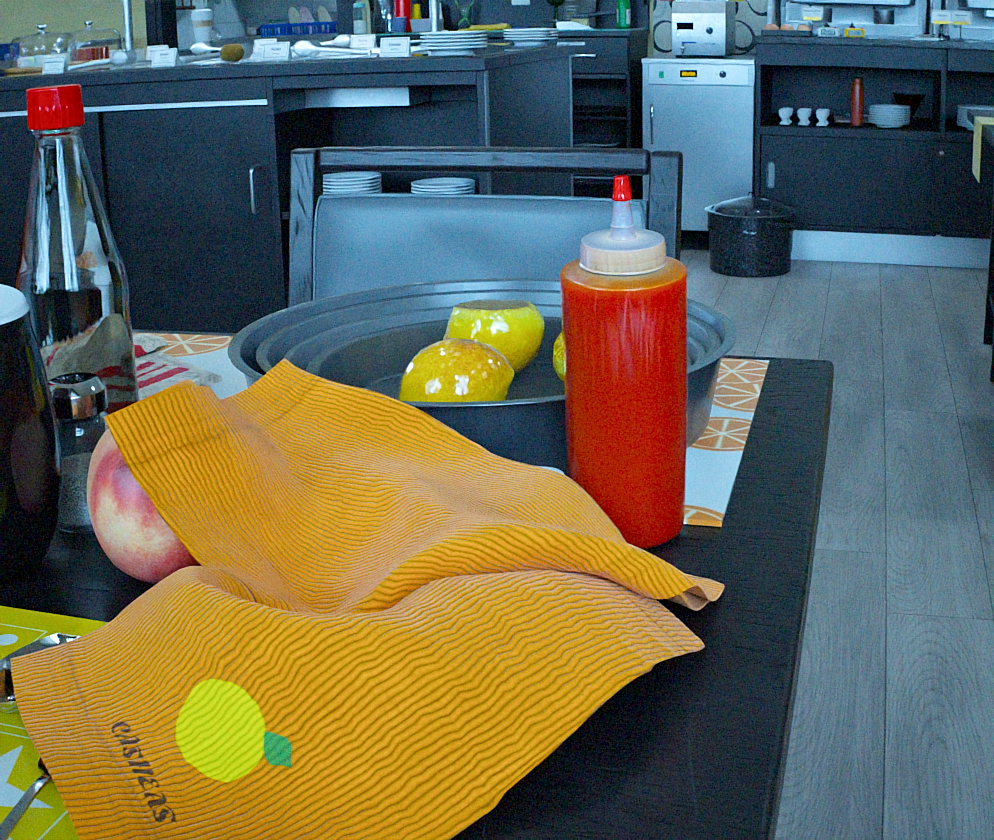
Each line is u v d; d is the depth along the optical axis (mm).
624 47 5288
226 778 432
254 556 563
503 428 687
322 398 686
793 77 5594
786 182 5118
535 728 442
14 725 475
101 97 3425
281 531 589
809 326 4157
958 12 4814
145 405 558
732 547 641
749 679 515
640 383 603
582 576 530
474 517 536
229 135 3411
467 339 801
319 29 8534
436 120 3603
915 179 4981
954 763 1748
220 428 581
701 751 465
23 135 3548
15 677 481
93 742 441
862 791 1698
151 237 3563
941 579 2327
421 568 507
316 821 415
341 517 608
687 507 684
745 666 525
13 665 491
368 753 428
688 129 5244
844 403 3364
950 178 4922
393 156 1414
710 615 571
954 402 3353
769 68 5434
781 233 4850
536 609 483
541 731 442
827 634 2141
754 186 5311
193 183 3480
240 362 763
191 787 430
